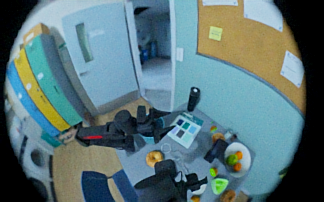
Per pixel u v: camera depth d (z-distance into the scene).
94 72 1.215
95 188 0.273
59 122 0.832
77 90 1.239
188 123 0.613
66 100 0.828
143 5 1.798
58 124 0.825
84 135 0.302
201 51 0.486
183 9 0.403
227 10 0.202
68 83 0.982
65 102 0.826
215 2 0.217
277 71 0.125
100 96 1.486
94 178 0.334
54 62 0.615
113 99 1.690
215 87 0.526
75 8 0.507
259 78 0.231
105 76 1.370
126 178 0.522
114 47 1.205
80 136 0.303
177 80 0.846
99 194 0.254
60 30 0.560
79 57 0.941
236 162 0.268
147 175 0.365
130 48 1.483
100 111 1.628
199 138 0.511
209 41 0.403
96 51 1.067
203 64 0.533
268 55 0.146
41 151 0.488
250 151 0.312
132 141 0.422
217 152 0.331
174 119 0.663
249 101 0.329
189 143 0.491
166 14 2.910
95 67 1.186
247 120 0.362
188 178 0.152
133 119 0.320
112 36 1.084
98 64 1.194
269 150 0.180
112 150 1.118
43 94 0.541
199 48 0.487
